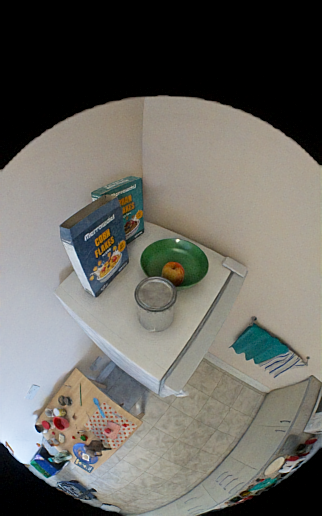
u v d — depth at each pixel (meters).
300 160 0.187
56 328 0.796
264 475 0.477
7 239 0.330
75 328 0.952
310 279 0.554
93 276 0.519
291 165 0.252
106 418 0.941
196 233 0.828
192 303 0.595
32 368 0.709
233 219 0.640
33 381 0.742
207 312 0.612
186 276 0.640
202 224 0.763
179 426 1.531
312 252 0.466
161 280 0.478
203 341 0.534
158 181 0.685
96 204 0.434
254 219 0.573
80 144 0.304
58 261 0.614
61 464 0.998
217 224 0.712
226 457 1.270
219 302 0.604
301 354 0.893
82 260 0.438
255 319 0.997
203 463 1.253
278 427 0.903
